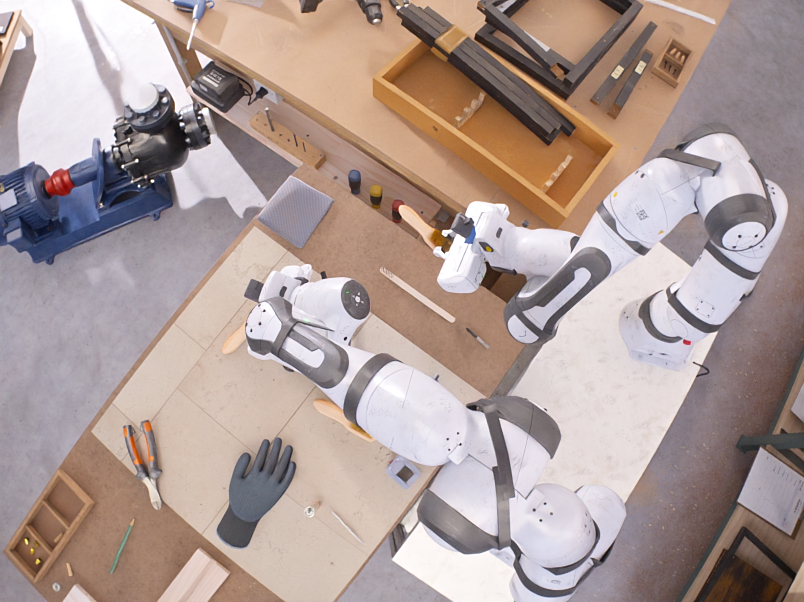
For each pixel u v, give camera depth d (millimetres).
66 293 1901
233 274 1188
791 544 1532
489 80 1241
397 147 1282
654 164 740
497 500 619
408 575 1696
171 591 995
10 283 1903
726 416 1855
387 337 1163
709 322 924
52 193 1772
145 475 1052
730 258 831
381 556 1710
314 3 1300
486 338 1171
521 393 1262
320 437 1106
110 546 1028
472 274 1048
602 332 1305
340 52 1352
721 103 2223
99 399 1807
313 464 1091
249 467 1085
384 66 1343
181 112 1777
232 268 1191
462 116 1275
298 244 1209
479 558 1163
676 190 719
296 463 1090
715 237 704
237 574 1029
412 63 1335
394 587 1684
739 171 680
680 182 720
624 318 1292
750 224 660
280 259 1200
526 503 643
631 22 1408
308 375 753
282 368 1139
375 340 1160
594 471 1219
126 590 1005
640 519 1755
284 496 1072
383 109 1309
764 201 659
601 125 1321
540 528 629
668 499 1774
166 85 2145
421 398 656
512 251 990
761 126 2205
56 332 1862
